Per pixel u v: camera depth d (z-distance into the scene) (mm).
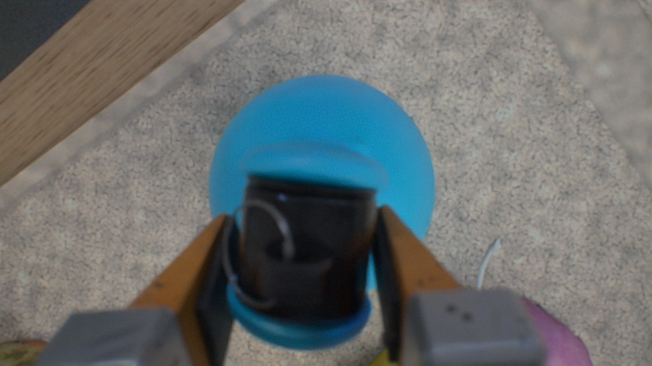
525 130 192
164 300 65
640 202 193
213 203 127
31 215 208
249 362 211
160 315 57
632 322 199
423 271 68
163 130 200
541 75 189
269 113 118
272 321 71
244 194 71
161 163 202
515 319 52
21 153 209
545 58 188
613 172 192
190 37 199
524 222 197
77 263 210
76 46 202
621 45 186
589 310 200
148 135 201
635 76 187
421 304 55
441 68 191
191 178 202
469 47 189
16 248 210
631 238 195
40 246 210
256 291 68
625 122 190
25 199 207
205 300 71
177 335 59
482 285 201
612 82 188
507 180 195
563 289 199
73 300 212
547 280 199
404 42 191
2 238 210
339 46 192
